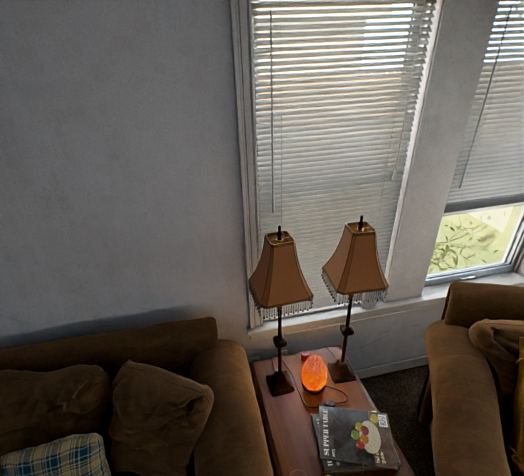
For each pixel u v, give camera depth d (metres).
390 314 1.904
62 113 1.105
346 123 1.355
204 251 1.472
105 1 0.990
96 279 1.427
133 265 1.432
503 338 1.349
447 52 1.264
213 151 1.269
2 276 1.333
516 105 1.471
